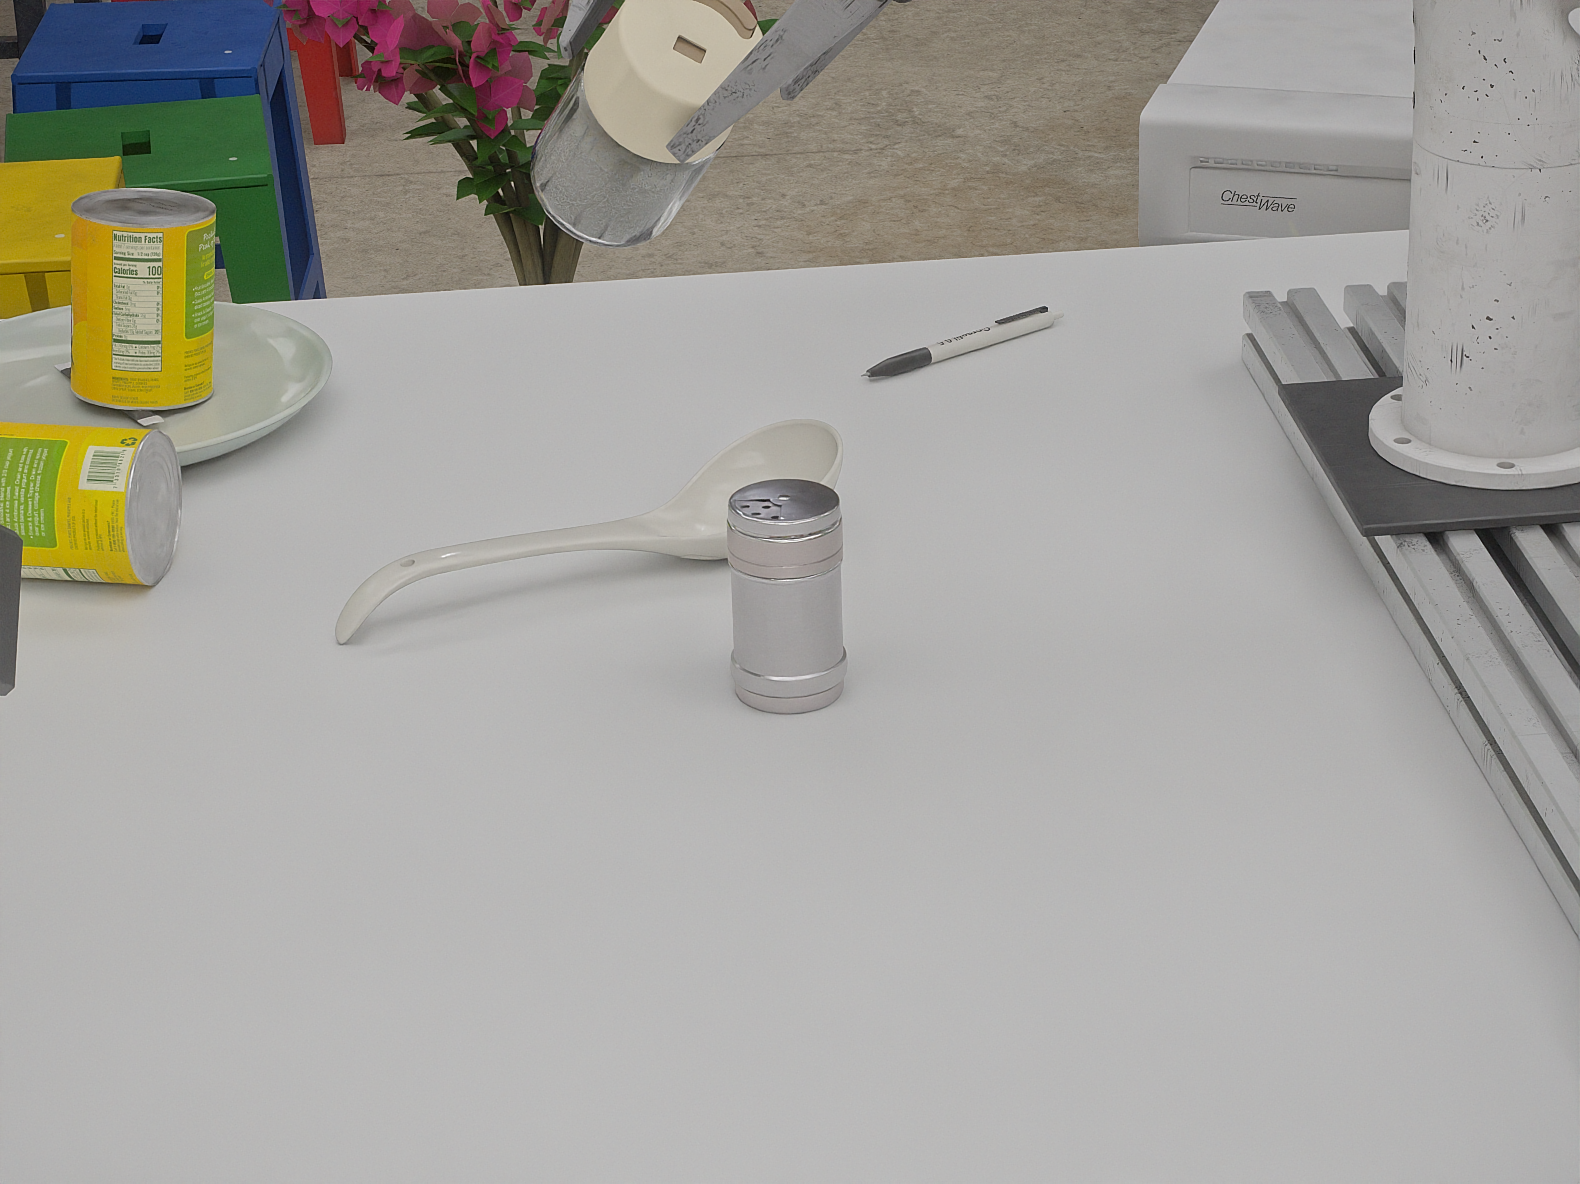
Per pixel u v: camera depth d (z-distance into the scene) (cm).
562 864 164.8
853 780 170.9
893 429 206.7
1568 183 181.2
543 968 157.1
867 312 222.3
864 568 190.9
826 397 211.0
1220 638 182.8
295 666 182.8
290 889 163.5
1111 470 201.0
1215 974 155.2
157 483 190.7
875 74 548.0
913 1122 146.1
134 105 397.4
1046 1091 147.8
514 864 164.9
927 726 175.4
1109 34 562.1
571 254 348.3
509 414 210.0
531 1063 150.6
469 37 325.2
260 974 157.3
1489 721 167.9
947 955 157.1
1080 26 566.0
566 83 347.4
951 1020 152.6
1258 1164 143.0
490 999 155.0
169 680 181.8
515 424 208.7
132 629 186.9
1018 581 189.1
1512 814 165.3
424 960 157.9
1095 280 226.0
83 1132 147.1
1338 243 230.4
